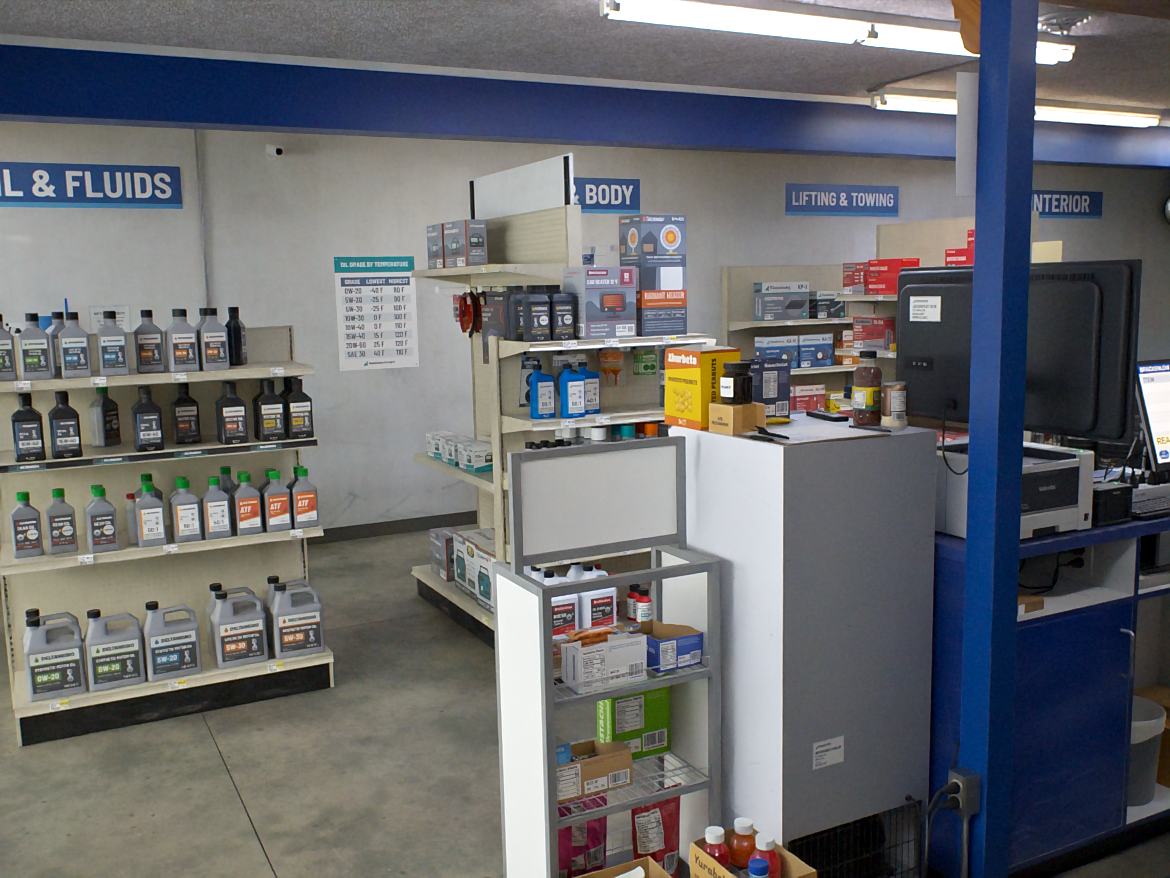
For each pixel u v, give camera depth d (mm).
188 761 3987
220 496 4424
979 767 2701
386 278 7392
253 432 4799
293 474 4949
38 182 6371
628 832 3393
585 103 5708
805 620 2643
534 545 2684
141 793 3739
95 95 4652
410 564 6781
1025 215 2519
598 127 5759
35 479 4465
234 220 6903
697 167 8426
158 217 6697
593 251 5332
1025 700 2860
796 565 2610
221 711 4459
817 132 6417
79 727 4238
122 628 4365
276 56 4957
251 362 4806
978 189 2549
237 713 4434
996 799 2709
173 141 6686
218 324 4350
